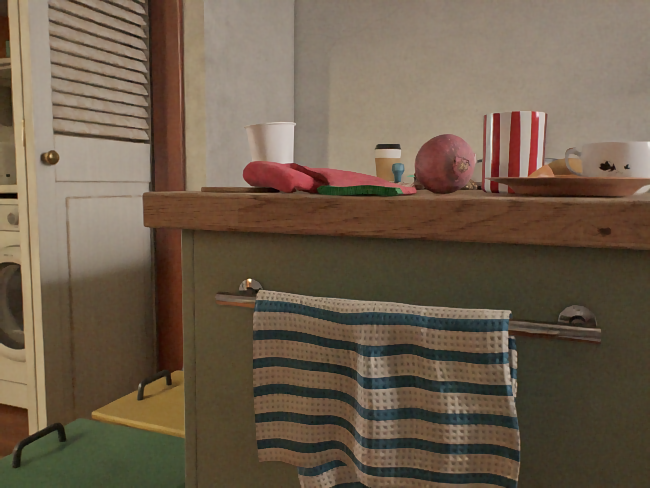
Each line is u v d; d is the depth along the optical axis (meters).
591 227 0.463
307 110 2.092
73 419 1.431
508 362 0.468
